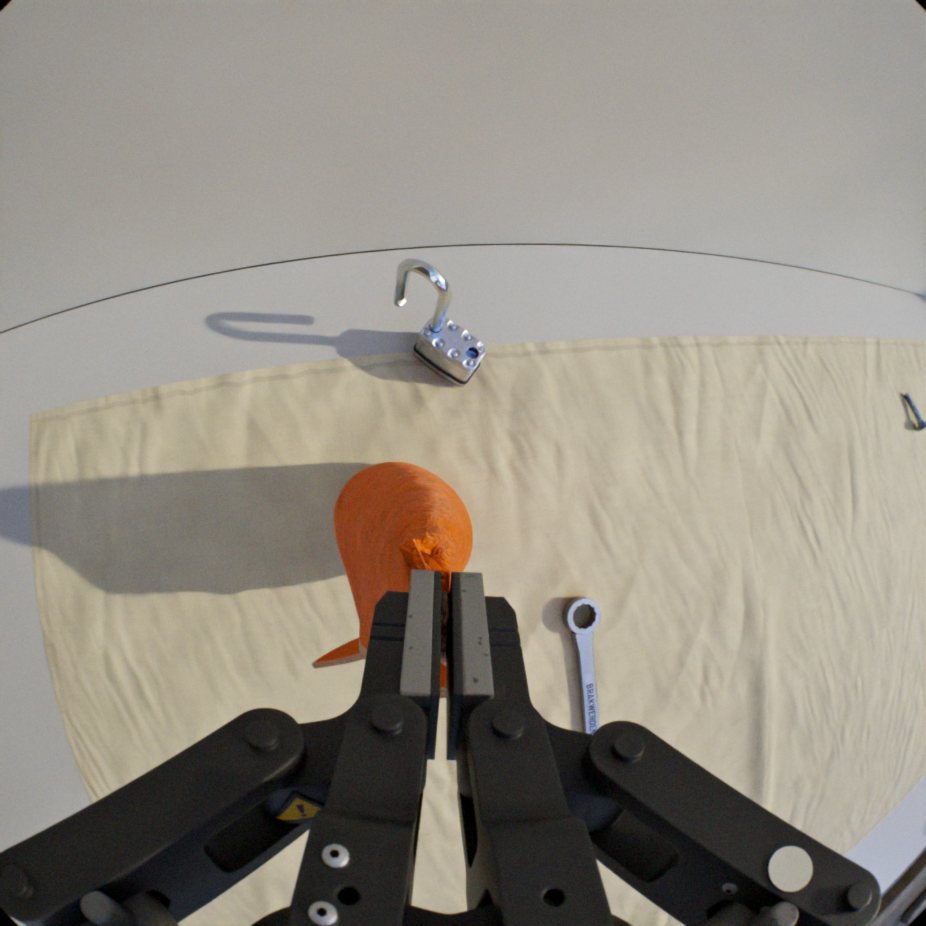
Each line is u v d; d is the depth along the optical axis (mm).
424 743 63
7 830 239
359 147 278
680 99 250
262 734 58
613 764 60
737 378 471
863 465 501
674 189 365
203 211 298
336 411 388
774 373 485
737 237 454
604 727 66
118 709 311
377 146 281
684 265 483
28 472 324
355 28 178
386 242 407
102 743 300
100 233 274
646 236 450
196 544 350
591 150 310
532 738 65
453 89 238
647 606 412
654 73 226
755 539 446
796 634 442
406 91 234
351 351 399
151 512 346
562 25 190
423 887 332
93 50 127
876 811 440
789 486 466
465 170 323
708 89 236
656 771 58
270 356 385
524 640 387
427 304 417
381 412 395
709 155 312
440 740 361
